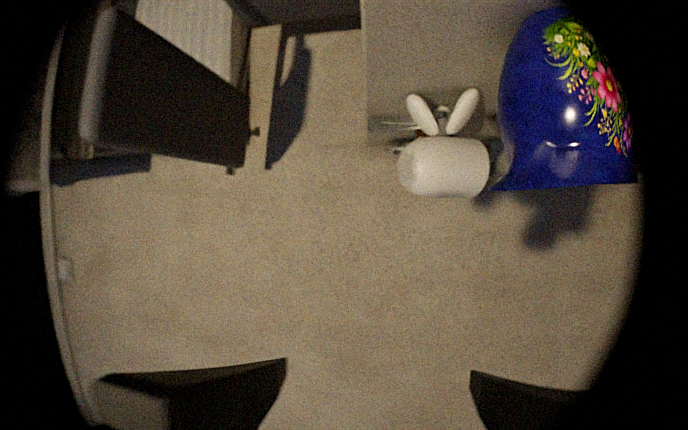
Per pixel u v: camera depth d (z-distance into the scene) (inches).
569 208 26.88
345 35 29.50
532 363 28.25
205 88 18.32
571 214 26.88
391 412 31.06
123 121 12.59
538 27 6.18
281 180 31.52
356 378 31.47
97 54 10.86
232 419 3.56
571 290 27.23
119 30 11.28
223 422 3.38
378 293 30.54
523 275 28.02
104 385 2.64
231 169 24.94
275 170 31.56
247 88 31.54
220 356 34.06
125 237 35.30
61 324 37.84
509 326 28.50
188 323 34.49
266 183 31.81
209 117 19.26
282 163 31.39
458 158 12.71
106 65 11.16
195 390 2.96
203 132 18.86
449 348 29.65
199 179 33.09
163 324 35.14
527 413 2.97
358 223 30.45
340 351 31.58
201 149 18.92
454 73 11.12
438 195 13.73
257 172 31.91
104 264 36.19
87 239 36.47
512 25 7.37
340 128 30.17
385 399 31.08
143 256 34.99
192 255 33.80
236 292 33.16
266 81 31.15
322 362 31.99
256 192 32.06
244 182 32.22
